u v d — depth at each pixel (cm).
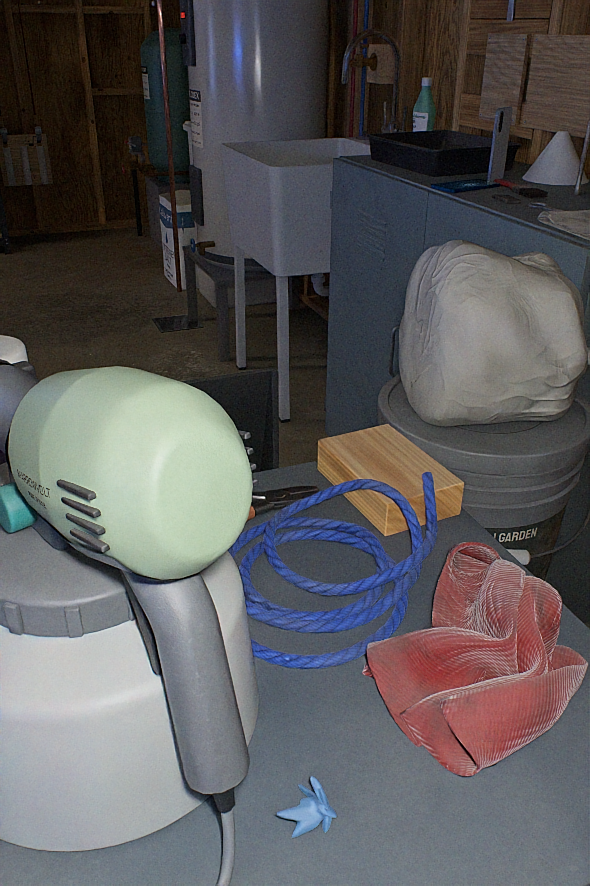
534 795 48.3
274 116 279.6
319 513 76.0
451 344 94.9
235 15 263.9
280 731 52.5
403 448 80.0
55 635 42.2
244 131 281.6
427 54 260.6
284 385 262.2
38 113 480.4
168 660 37.5
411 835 45.8
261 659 58.5
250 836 45.7
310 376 304.1
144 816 44.6
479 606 56.4
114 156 508.0
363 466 76.7
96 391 34.0
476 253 95.7
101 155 504.8
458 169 189.9
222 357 315.8
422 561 69.3
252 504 77.4
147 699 41.7
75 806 42.9
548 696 50.6
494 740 48.9
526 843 45.4
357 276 215.3
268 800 47.8
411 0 253.2
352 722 53.2
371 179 197.7
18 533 45.8
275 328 351.9
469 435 103.3
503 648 52.0
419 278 102.8
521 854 44.8
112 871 43.8
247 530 71.8
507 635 52.8
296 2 265.1
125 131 503.5
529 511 104.3
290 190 229.8
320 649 59.5
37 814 43.2
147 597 37.1
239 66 271.3
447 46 249.1
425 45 260.8
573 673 52.8
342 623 60.7
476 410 98.5
